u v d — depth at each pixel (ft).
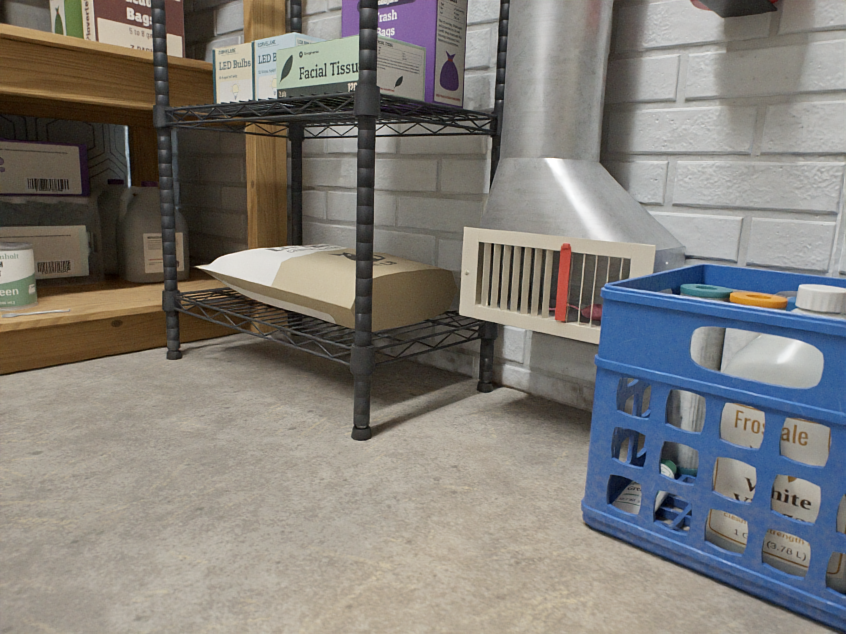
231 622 1.768
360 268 2.873
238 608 1.826
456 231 4.000
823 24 2.596
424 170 4.107
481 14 3.670
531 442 3.096
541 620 1.828
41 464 2.661
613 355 2.161
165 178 3.980
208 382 3.791
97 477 2.568
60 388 3.585
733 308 1.886
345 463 2.786
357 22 3.540
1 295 3.902
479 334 3.757
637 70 3.121
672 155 3.077
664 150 3.084
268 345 4.674
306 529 2.251
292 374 4.010
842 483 1.758
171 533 2.192
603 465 2.241
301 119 4.305
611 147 3.259
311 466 2.743
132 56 3.929
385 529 2.271
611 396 2.186
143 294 4.639
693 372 1.989
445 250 4.078
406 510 2.408
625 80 3.166
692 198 3.027
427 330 4.274
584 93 2.863
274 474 2.656
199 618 1.779
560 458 2.927
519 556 2.139
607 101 3.242
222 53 3.916
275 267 3.594
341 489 2.551
